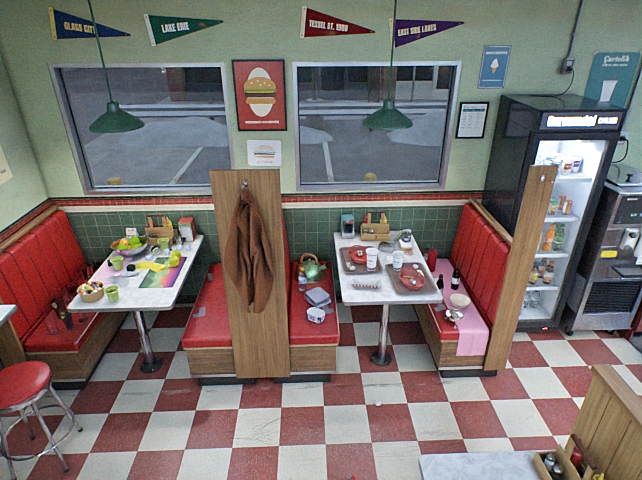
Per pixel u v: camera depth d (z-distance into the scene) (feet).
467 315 10.513
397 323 12.597
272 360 10.035
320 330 10.025
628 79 10.813
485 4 9.907
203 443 9.060
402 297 9.571
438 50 10.329
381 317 10.584
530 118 9.441
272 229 8.429
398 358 11.305
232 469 8.538
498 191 11.103
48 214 11.311
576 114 9.138
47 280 10.770
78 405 9.954
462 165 11.725
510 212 10.465
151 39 9.951
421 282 10.038
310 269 11.780
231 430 9.344
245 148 11.259
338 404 9.966
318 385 10.481
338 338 9.944
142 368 10.955
